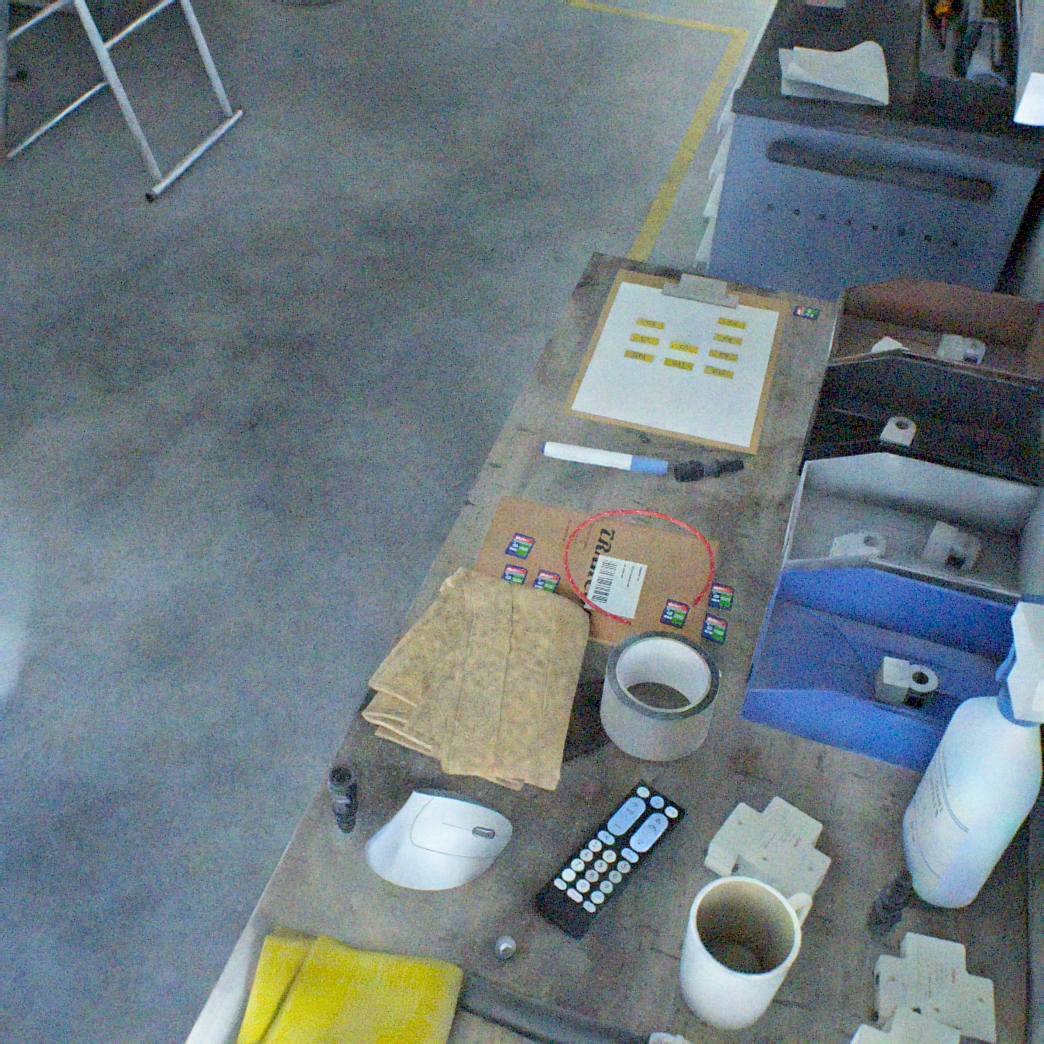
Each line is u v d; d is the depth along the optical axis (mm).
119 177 3294
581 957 959
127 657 2149
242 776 1988
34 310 2854
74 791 1954
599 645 1184
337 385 2713
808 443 1408
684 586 1238
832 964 966
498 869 1009
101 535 2354
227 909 1825
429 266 3066
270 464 2520
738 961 957
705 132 3641
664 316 1574
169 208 3197
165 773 1985
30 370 2697
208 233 3122
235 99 3642
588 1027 879
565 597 1220
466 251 3123
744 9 4300
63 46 3830
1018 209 1782
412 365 2778
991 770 894
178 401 2647
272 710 2083
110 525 2374
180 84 3691
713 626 1204
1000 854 946
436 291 2990
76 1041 1679
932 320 1565
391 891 991
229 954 1776
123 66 3755
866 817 1062
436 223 3210
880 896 958
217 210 3202
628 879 988
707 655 1101
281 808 1950
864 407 1460
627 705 1057
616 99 3765
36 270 2968
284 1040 882
